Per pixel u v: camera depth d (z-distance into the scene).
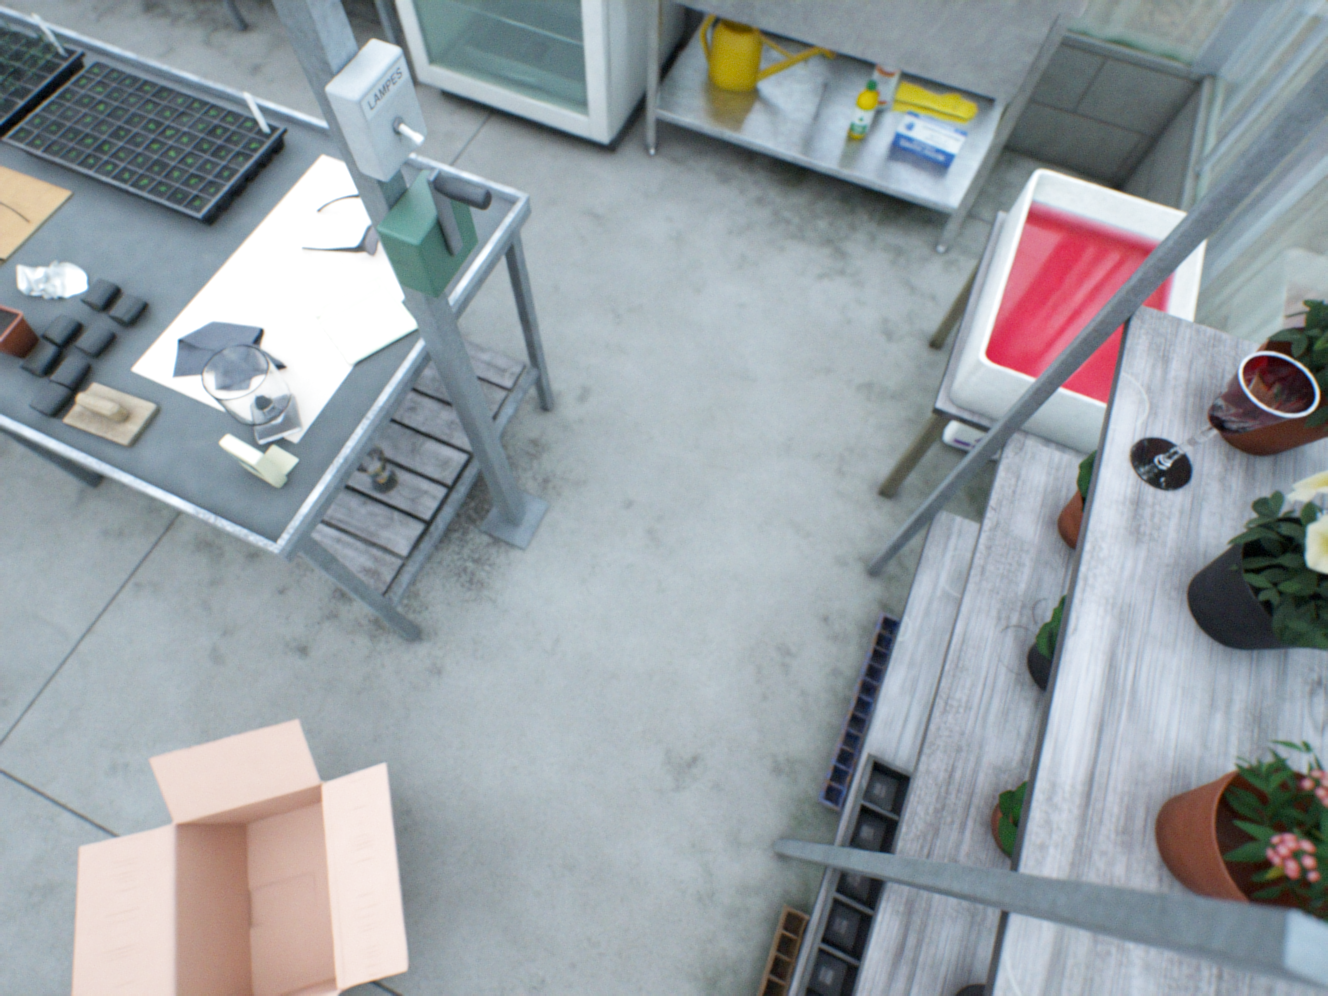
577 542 2.108
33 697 1.898
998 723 1.148
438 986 1.656
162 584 2.030
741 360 2.382
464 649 1.973
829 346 2.413
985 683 1.173
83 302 1.419
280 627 1.987
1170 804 0.732
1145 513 0.886
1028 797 0.759
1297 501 0.897
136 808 1.794
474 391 1.494
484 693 1.926
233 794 1.509
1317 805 0.610
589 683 1.943
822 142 2.526
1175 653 0.815
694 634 2.003
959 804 1.097
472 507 2.146
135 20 3.025
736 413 2.298
